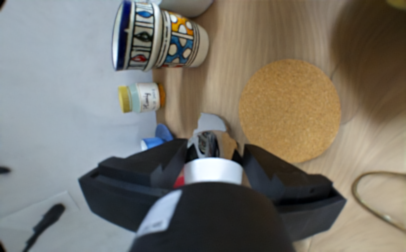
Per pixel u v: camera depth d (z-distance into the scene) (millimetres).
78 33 175
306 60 88
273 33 101
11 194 168
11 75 141
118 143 334
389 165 53
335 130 78
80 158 261
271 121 119
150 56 116
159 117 351
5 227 175
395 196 55
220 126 152
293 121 103
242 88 141
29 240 163
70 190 234
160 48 118
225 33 138
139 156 85
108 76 273
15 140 154
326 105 81
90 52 220
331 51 69
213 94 177
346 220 72
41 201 187
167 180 78
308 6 66
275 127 117
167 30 113
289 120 106
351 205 69
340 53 63
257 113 128
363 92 56
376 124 54
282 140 115
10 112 146
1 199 166
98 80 258
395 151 51
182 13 149
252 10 107
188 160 127
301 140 101
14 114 148
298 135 102
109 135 311
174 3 121
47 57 153
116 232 369
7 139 151
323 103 82
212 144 125
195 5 131
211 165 113
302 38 84
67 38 164
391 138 51
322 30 67
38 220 191
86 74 232
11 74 140
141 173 55
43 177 184
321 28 67
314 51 80
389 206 57
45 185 188
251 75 129
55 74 167
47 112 172
